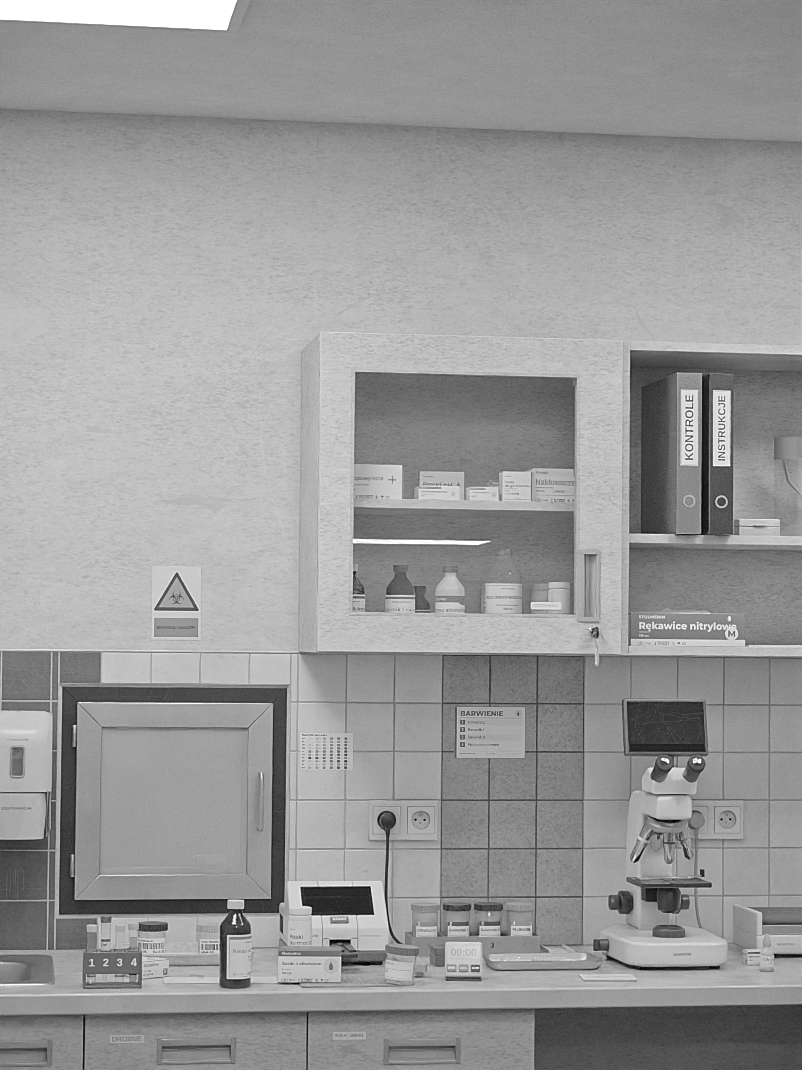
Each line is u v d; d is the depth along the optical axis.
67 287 5.006
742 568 5.181
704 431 4.916
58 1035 4.373
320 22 4.278
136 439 5.015
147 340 5.027
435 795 5.072
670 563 5.158
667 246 5.203
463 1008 4.447
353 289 5.096
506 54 4.498
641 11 4.183
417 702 5.076
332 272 5.091
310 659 5.044
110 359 5.014
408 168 5.124
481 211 5.144
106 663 4.980
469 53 4.493
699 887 4.768
